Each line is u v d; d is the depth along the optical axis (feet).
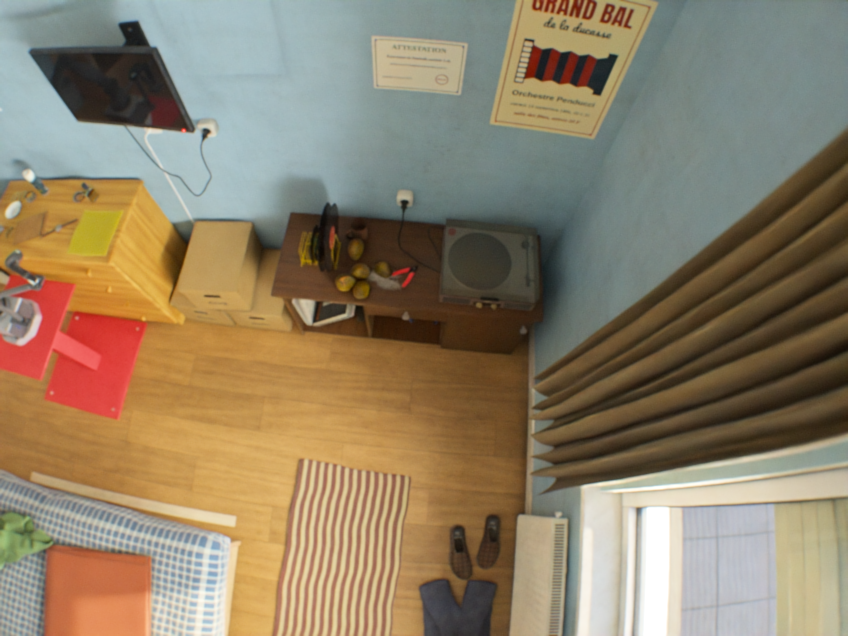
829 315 1.625
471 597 6.590
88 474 7.236
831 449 1.778
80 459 7.332
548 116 4.903
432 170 6.038
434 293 6.644
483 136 5.348
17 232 6.052
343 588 6.747
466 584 6.799
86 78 3.765
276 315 7.728
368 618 6.567
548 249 7.570
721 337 2.348
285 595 6.644
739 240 2.244
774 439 1.980
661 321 2.944
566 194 6.177
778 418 1.705
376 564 6.928
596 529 4.476
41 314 6.159
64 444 7.417
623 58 4.010
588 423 3.778
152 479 7.299
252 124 5.420
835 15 1.727
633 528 4.326
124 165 6.240
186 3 3.780
